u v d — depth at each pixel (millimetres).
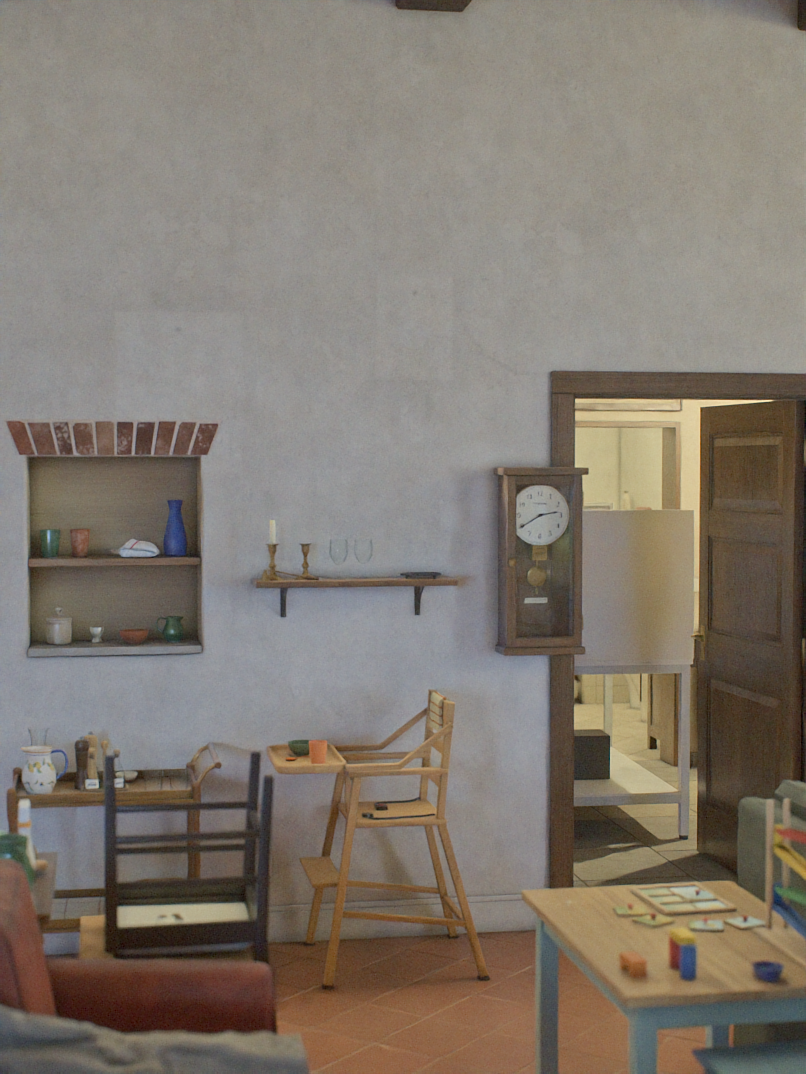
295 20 6265
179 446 6251
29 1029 3341
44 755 5842
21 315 6134
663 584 8055
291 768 5834
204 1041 3414
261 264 6281
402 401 6398
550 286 6482
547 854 6577
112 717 6254
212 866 6344
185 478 6523
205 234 6239
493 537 6484
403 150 6358
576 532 6394
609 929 4496
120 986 3998
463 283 6421
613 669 8056
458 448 6445
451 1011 5591
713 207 6585
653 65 6517
